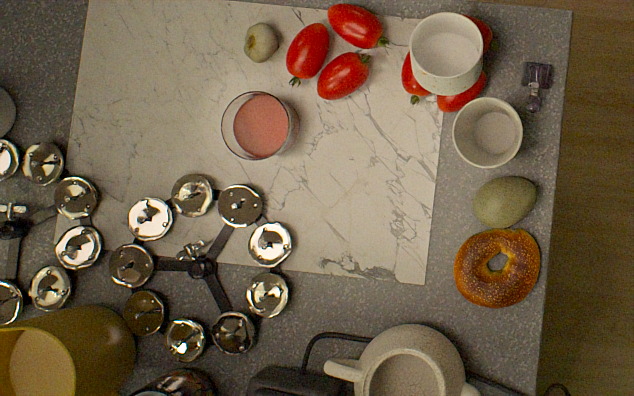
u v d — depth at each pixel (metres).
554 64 1.224
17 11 1.266
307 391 1.122
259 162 1.229
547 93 1.221
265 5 1.248
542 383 2.083
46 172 1.225
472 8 1.236
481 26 1.195
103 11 1.258
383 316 1.205
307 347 1.179
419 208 1.214
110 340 1.154
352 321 1.207
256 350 1.209
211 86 1.242
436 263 1.208
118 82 1.248
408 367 1.188
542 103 1.220
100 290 1.226
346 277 1.212
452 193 1.215
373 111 1.228
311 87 1.235
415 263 1.208
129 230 1.209
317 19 1.243
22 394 1.143
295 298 1.213
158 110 1.242
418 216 1.213
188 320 1.196
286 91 1.236
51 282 1.213
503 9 1.234
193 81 1.243
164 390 1.104
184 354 1.200
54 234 1.235
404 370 1.187
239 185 1.206
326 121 1.230
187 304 1.219
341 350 1.204
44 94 1.253
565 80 1.222
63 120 1.249
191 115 1.239
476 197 1.171
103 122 1.244
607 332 2.086
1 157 1.231
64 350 1.070
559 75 1.223
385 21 1.238
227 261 1.219
